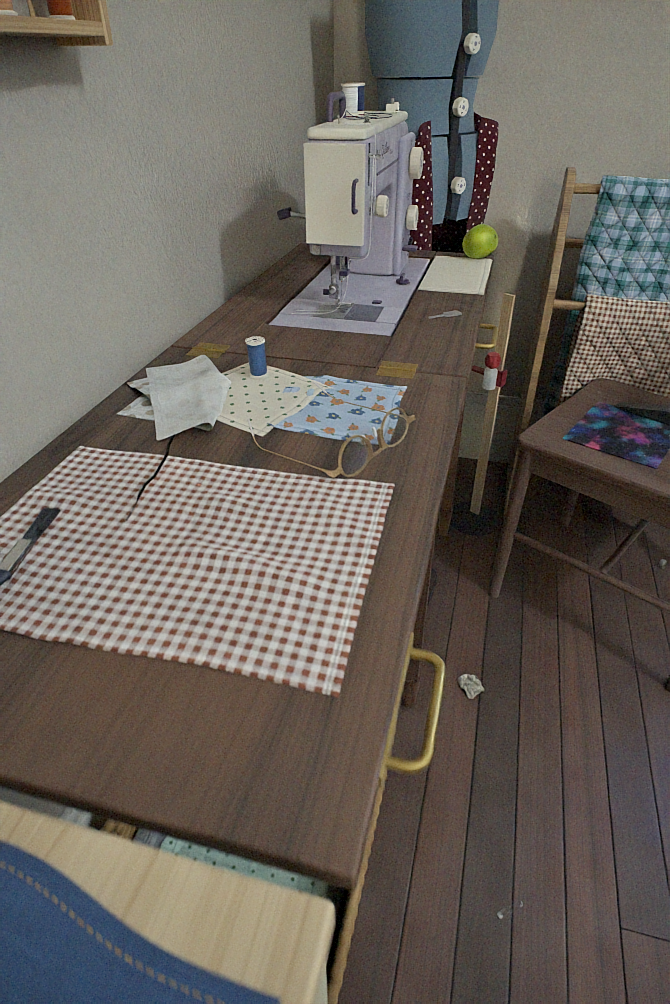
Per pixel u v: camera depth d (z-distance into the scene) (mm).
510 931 954
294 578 496
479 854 1047
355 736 389
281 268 1237
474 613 1501
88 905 290
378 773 370
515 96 1483
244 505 582
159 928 284
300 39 1303
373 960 924
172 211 918
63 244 704
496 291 1758
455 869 1028
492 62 1457
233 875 303
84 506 585
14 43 594
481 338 1848
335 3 1469
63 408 747
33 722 398
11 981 266
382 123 933
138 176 823
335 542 541
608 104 1445
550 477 1286
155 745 384
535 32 1404
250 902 292
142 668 433
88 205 735
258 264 1268
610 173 1523
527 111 1494
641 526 1440
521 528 1769
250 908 290
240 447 674
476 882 1012
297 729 393
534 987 895
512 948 935
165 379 808
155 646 448
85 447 675
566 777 1158
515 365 1869
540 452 1254
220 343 916
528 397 1596
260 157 1197
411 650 451
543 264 1685
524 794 1132
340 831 341
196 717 401
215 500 586
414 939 946
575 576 1605
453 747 1211
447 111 1315
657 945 936
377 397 767
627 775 1160
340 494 599
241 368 841
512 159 1561
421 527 559
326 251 950
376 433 646
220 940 280
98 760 376
